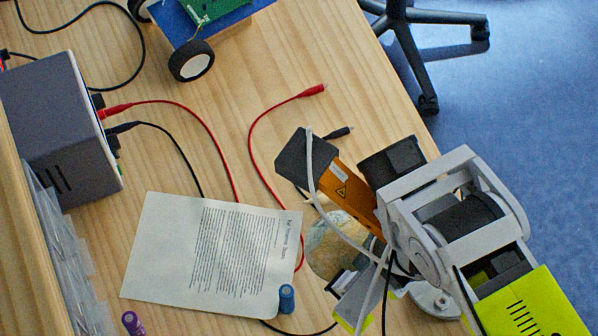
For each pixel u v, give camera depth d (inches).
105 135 45.30
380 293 31.92
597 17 87.81
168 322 42.35
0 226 9.60
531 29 87.29
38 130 39.82
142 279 43.29
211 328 42.19
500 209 25.58
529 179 80.17
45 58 41.50
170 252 43.88
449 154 27.58
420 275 29.47
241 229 44.22
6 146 10.08
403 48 82.30
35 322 9.13
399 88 47.87
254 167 45.90
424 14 83.22
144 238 44.23
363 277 31.87
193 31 47.38
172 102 47.08
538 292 25.22
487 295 25.24
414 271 28.41
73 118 40.07
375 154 28.66
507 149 81.52
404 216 25.93
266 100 47.65
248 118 47.18
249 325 42.23
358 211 29.87
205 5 46.96
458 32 87.24
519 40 86.74
